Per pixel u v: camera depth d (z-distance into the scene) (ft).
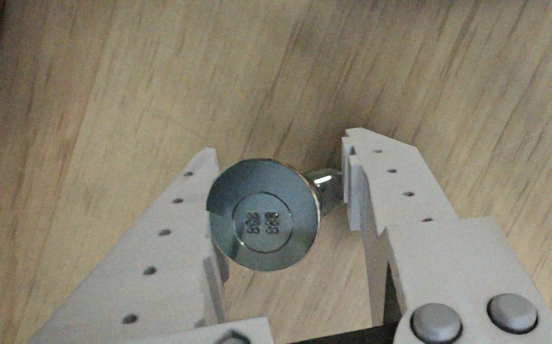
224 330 0.195
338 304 0.478
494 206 0.446
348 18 0.426
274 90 0.444
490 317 0.199
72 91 0.460
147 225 0.279
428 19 0.421
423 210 0.304
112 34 0.447
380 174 0.339
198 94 0.450
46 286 0.500
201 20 0.438
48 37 0.452
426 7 0.419
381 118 0.440
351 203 0.368
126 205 0.477
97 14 0.445
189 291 0.238
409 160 0.360
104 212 0.480
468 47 0.422
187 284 0.242
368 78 0.434
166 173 0.467
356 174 0.353
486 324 0.194
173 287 0.240
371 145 0.377
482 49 0.422
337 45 0.431
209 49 0.442
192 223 0.283
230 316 0.490
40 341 0.209
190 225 0.282
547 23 0.414
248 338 0.193
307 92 0.441
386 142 0.383
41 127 0.469
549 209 0.443
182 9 0.437
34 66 0.458
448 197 0.448
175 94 0.452
